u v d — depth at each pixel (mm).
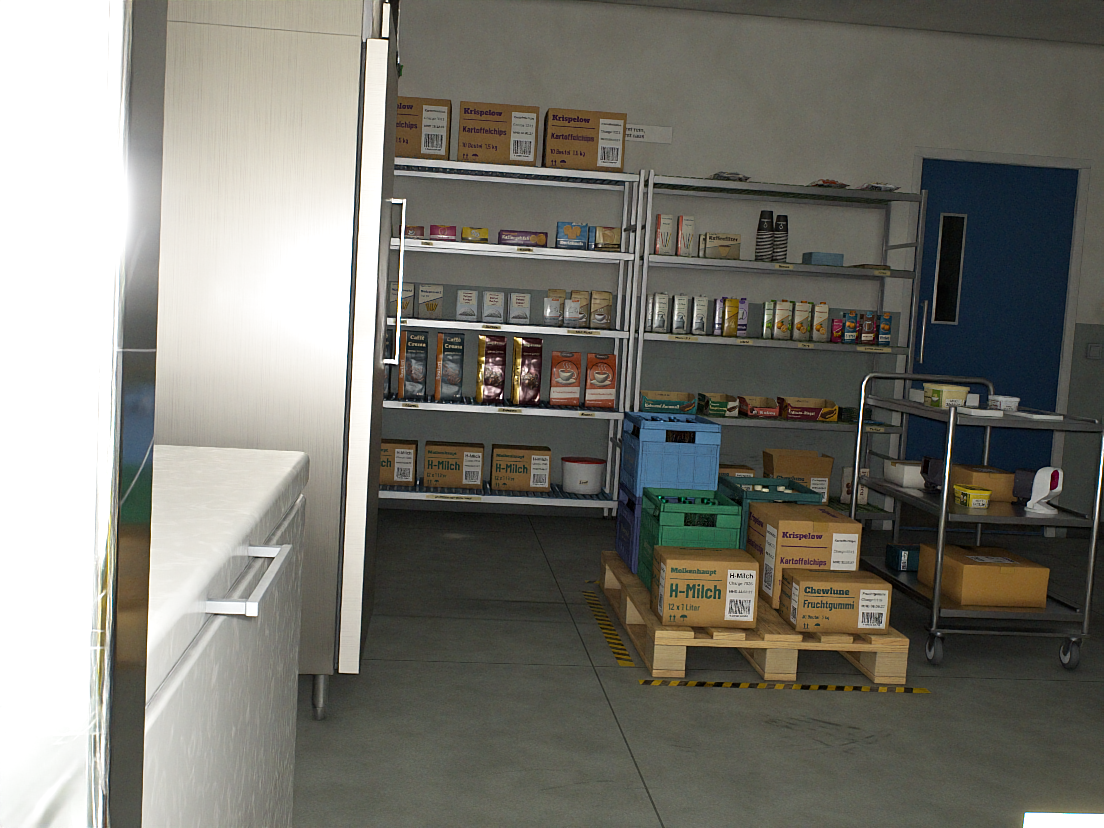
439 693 3385
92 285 164
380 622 4098
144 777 805
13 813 170
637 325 6406
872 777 2944
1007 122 6495
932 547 4276
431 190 6240
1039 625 4623
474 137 5848
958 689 3721
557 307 5972
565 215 6317
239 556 1145
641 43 6273
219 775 1118
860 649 3718
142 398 180
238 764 1236
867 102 6414
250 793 1340
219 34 2907
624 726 3204
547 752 2981
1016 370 6643
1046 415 3988
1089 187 6571
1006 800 2849
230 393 2986
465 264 6291
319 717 3115
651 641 3704
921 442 6629
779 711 3406
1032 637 4430
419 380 5930
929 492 4364
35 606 167
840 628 3749
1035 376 6657
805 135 6398
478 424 6374
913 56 6415
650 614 3844
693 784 2832
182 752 933
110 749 172
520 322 5939
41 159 162
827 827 2633
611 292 6377
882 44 6393
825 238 6459
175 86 2908
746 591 3728
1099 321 6646
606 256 5835
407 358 5915
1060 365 6663
